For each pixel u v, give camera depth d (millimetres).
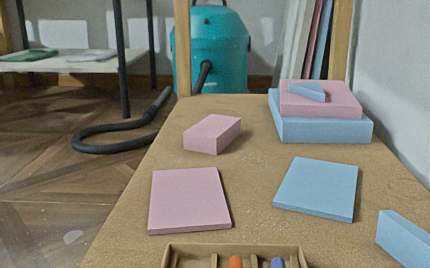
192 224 522
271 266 449
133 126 1411
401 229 450
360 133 814
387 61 896
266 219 549
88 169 1104
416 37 748
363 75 1071
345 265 455
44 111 1656
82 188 996
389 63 883
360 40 1103
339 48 1124
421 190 625
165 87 1968
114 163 1141
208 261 459
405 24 799
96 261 466
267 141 837
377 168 704
